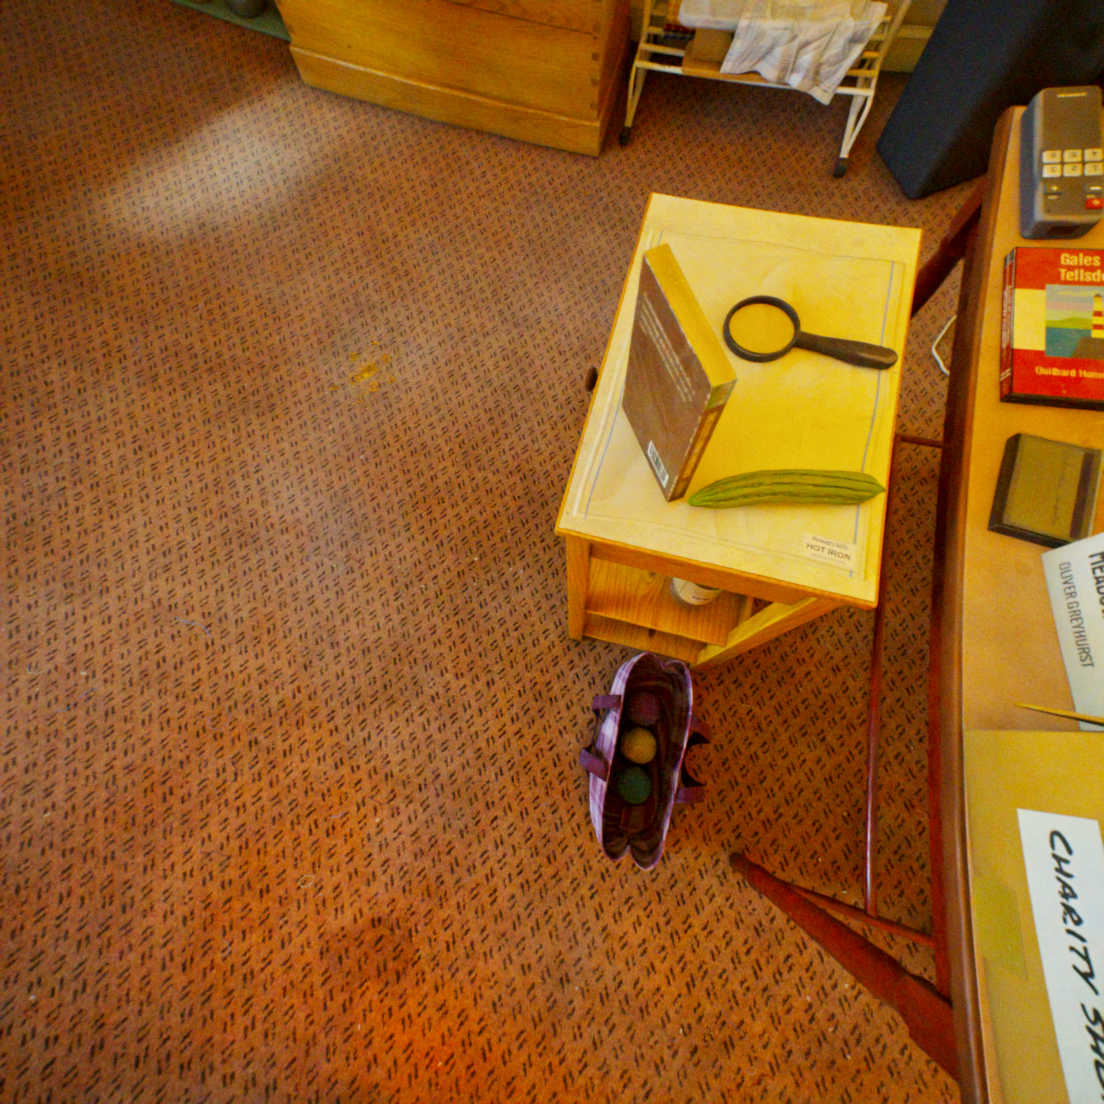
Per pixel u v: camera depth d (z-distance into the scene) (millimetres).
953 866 480
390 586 1299
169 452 1416
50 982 1079
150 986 1070
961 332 746
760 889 932
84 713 1218
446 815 1140
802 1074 1020
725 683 1221
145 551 1332
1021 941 426
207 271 1595
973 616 539
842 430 606
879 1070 1024
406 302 1570
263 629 1269
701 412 420
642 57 1717
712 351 399
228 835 1138
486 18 1531
